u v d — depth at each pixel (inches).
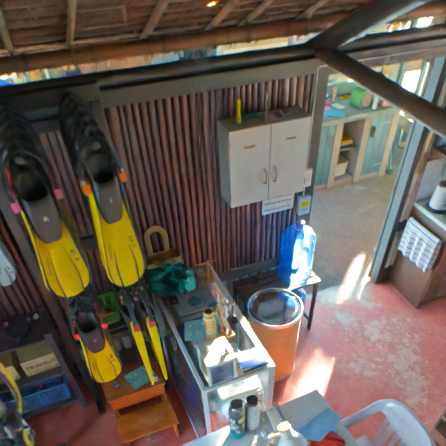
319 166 202.85
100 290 119.71
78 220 102.51
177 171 103.84
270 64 94.90
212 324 85.11
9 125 64.24
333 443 92.53
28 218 65.49
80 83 73.10
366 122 195.81
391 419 100.67
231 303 95.56
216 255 127.58
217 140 102.62
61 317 105.22
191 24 86.36
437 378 141.61
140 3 71.02
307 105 105.19
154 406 124.37
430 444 92.57
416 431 95.58
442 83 116.12
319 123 109.74
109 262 77.44
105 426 129.86
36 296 112.71
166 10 76.11
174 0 72.00
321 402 100.88
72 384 124.17
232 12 84.88
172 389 138.45
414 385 139.80
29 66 78.79
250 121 97.97
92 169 66.70
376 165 216.49
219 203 115.72
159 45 84.76
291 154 104.89
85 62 82.11
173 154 100.43
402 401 135.90
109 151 71.55
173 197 108.30
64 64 80.92
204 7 79.18
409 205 146.98
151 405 134.61
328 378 141.44
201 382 88.67
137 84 87.36
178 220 114.45
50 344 110.34
